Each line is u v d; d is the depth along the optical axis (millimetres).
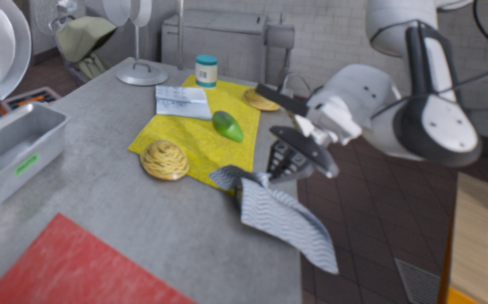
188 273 447
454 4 612
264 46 2236
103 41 2319
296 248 480
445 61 492
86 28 1993
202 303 407
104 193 608
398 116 477
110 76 1244
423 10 572
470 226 570
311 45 2384
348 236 1372
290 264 456
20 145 779
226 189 595
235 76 2124
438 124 438
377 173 1765
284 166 560
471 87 1878
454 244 536
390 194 1607
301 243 493
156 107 964
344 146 2027
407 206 1527
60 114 764
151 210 563
